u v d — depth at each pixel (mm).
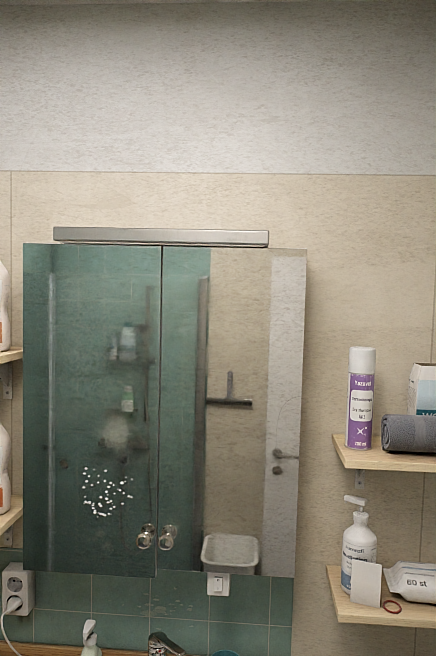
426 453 1116
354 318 1238
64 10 1236
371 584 1108
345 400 1253
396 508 1263
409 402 1206
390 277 1225
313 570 1288
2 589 1299
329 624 1295
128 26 1228
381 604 1120
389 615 1082
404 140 1202
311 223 1230
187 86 1228
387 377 1242
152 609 1323
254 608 1303
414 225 1213
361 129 1207
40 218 1275
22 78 1255
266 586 1297
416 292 1224
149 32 1226
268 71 1213
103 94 1243
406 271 1222
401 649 1286
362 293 1233
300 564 1290
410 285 1223
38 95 1255
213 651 1319
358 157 1212
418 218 1212
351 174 1215
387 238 1220
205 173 1239
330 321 1243
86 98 1247
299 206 1229
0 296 1165
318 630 1298
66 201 1268
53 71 1248
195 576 1308
